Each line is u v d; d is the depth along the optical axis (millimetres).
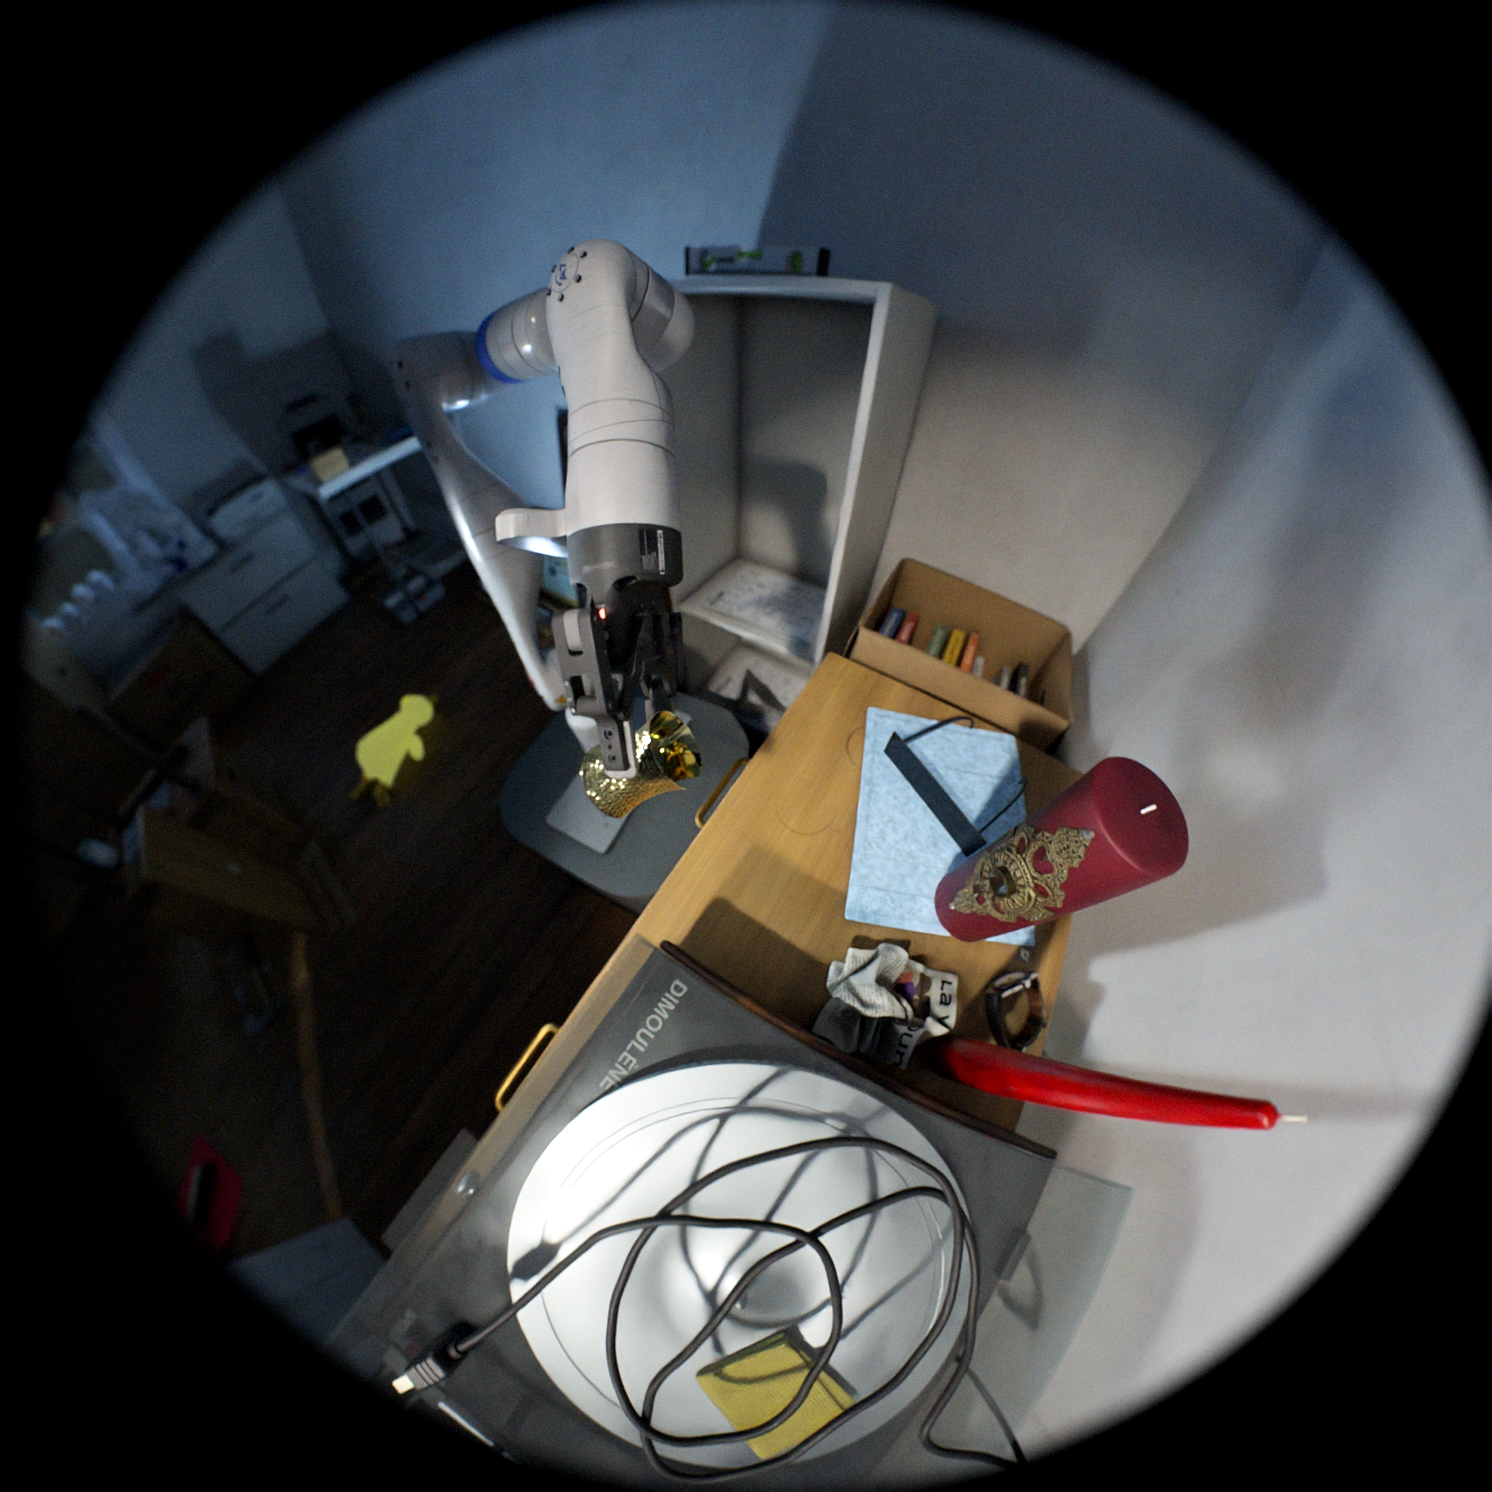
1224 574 332
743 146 320
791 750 465
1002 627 810
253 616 1157
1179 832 169
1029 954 341
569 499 203
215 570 910
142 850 316
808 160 320
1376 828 110
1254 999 150
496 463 1258
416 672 1315
